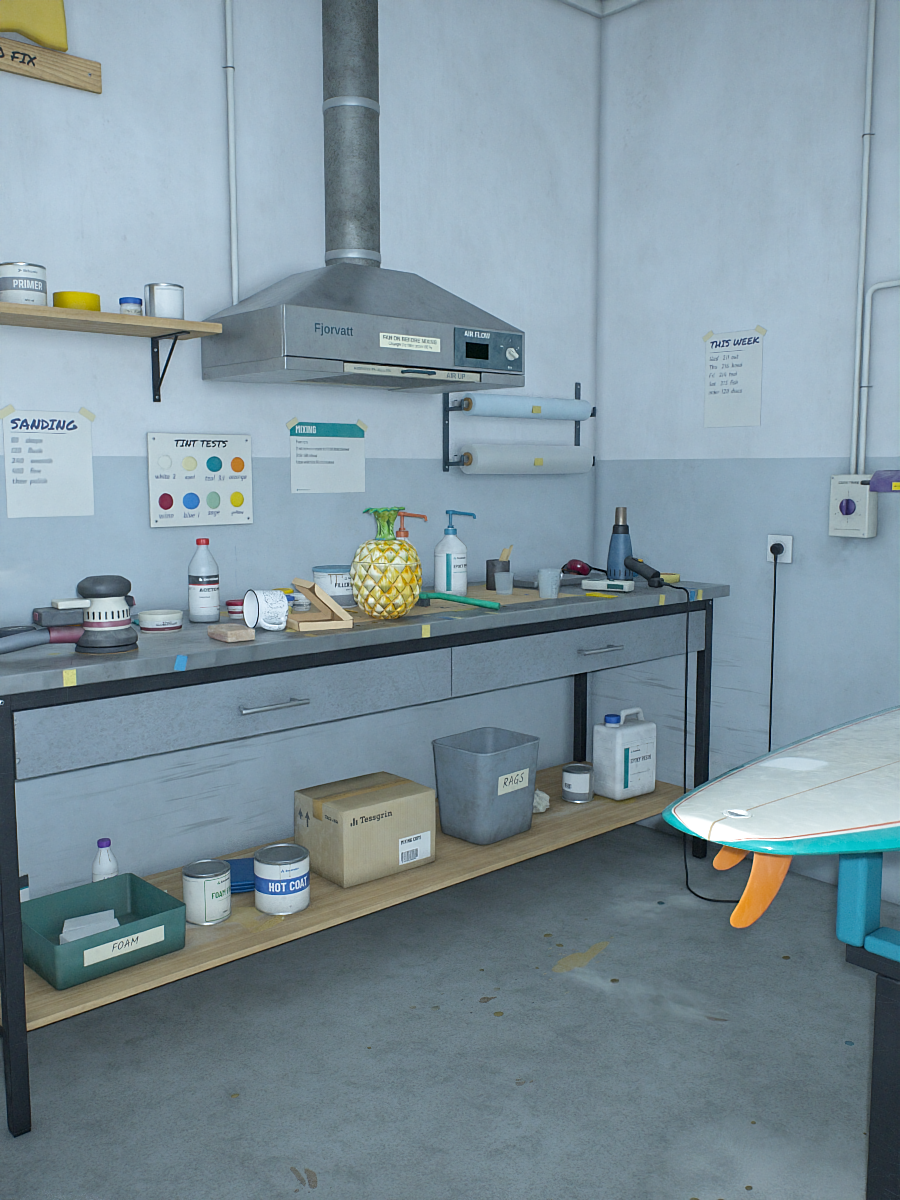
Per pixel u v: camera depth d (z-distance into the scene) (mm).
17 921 2000
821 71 3099
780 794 1315
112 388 2636
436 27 3210
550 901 3144
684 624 3320
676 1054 2320
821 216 3133
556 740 3839
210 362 2754
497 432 3518
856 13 3009
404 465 3268
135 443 2688
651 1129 2056
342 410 3099
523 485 3618
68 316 2350
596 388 3821
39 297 2346
